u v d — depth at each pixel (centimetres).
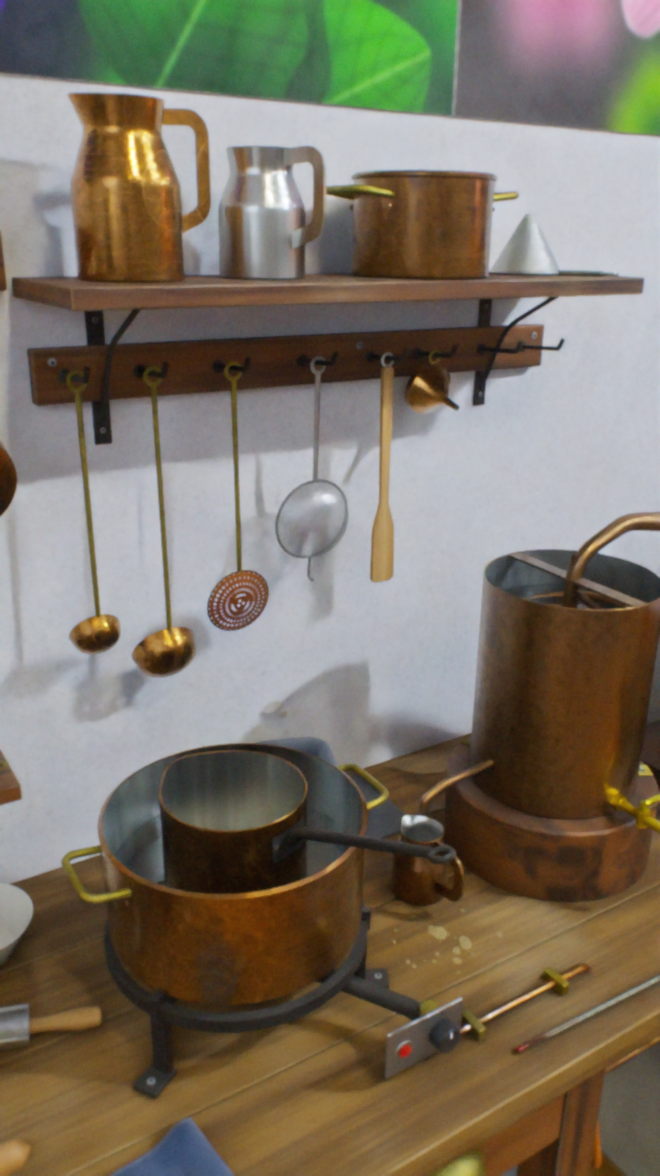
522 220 140.4
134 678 141.0
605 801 136.4
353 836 100.7
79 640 125.7
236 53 119.8
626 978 123.6
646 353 177.8
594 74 150.5
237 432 129.0
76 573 130.8
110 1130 101.8
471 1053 111.9
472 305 152.6
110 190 101.1
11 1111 103.8
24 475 122.7
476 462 163.7
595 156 156.4
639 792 143.5
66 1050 111.6
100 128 100.8
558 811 136.0
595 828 134.6
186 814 120.0
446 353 141.0
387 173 118.5
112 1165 97.9
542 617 126.9
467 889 140.1
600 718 130.6
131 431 128.6
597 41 148.8
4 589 126.1
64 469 125.3
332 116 129.7
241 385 132.8
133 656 133.5
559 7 143.1
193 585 141.4
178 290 101.4
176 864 108.0
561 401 169.9
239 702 152.8
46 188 113.3
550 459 173.1
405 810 159.1
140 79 114.7
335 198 133.8
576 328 166.3
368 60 129.5
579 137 153.4
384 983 121.4
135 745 144.8
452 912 135.3
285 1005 105.4
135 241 103.2
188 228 113.1
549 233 156.4
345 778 119.8
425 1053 108.0
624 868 138.2
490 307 154.0
